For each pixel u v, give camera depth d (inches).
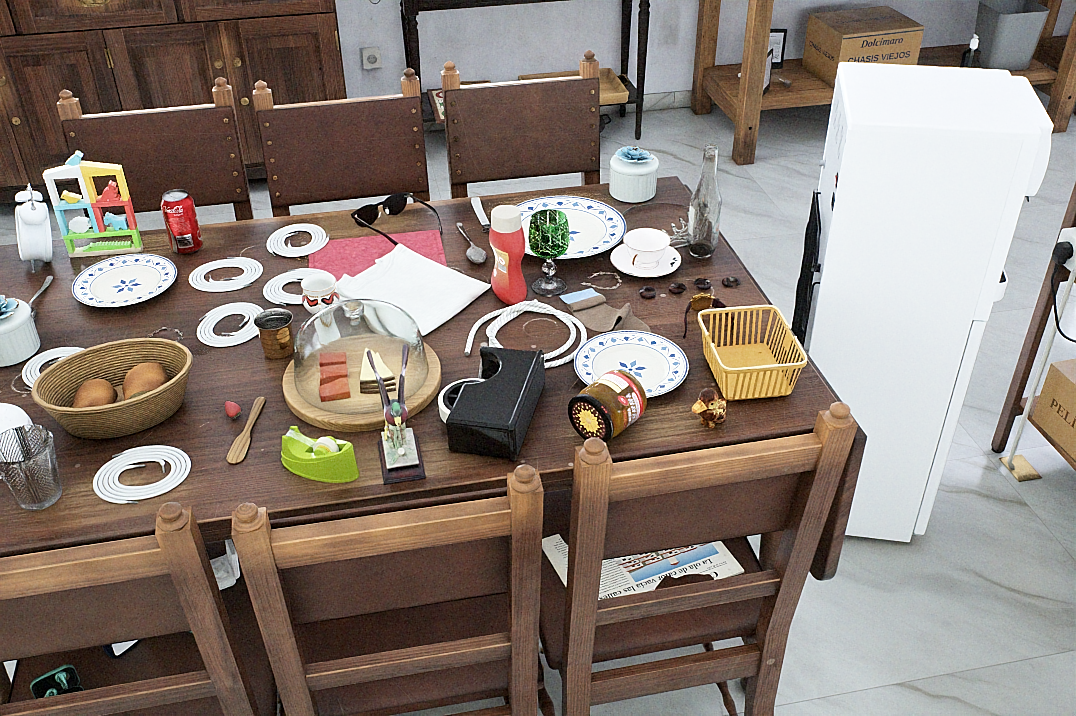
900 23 163.55
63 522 57.64
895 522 94.29
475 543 51.99
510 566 52.18
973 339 82.05
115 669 63.24
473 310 74.55
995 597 90.74
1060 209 148.38
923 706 81.88
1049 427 98.46
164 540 46.42
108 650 63.04
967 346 82.51
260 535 46.31
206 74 143.18
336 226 84.97
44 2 133.70
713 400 61.80
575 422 62.50
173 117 88.24
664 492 52.27
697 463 51.34
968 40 184.27
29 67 137.87
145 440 63.27
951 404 85.92
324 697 61.56
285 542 47.35
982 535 96.79
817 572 72.37
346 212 86.93
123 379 67.25
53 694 58.65
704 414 62.80
